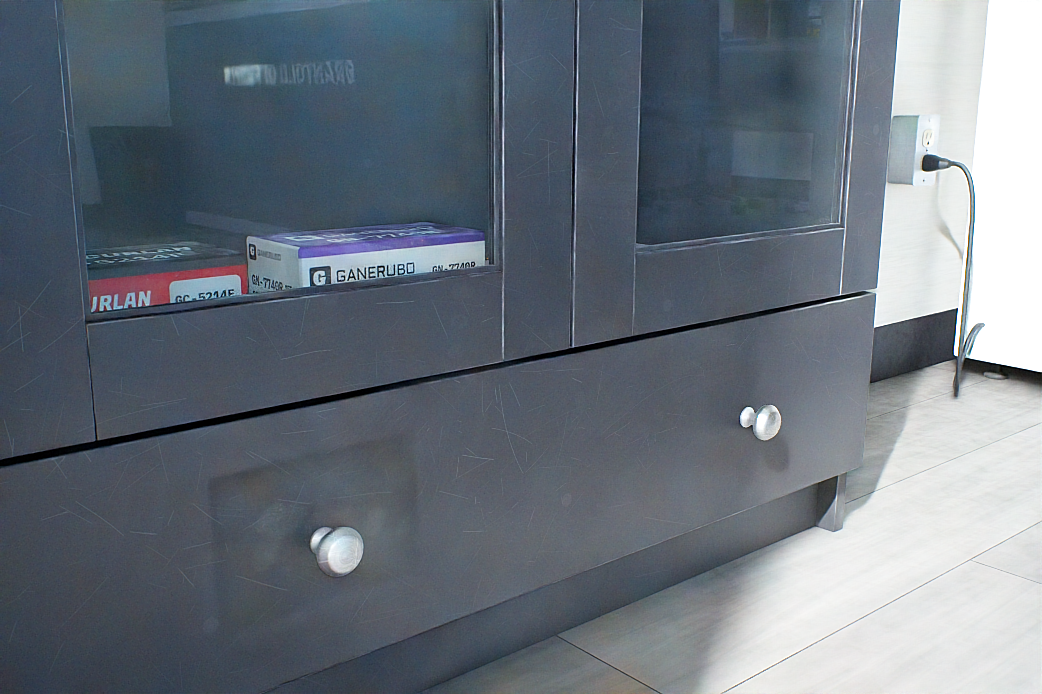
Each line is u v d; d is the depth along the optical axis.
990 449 1.511
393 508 0.775
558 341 0.852
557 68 0.801
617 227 0.872
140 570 0.656
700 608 1.033
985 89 1.799
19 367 0.589
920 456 1.480
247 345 0.676
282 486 0.711
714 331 0.978
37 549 0.613
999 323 1.840
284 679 0.740
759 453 1.059
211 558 0.686
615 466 0.923
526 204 0.805
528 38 0.778
